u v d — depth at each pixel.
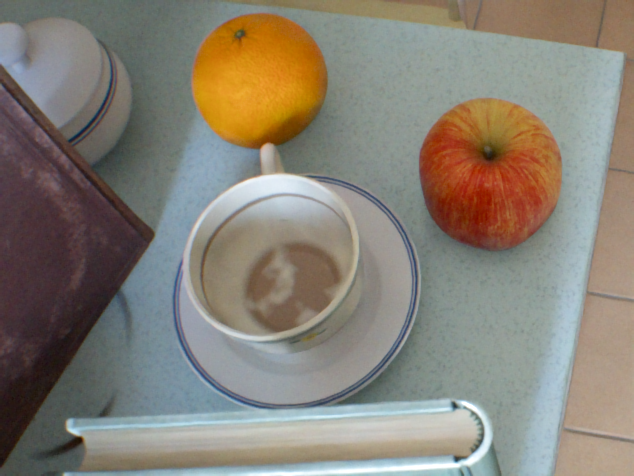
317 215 0.490
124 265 0.503
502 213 0.465
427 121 0.546
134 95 0.553
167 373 0.492
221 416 0.272
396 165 0.536
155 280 0.511
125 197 0.529
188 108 0.549
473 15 1.506
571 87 0.554
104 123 0.496
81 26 0.495
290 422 0.274
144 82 0.556
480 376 0.493
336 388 0.474
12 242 0.406
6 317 0.425
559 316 0.504
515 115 0.470
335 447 0.272
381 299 0.495
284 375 0.481
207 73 0.479
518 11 1.509
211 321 0.433
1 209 0.389
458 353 0.497
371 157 0.537
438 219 0.486
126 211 0.484
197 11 0.575
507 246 0.496
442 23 0.952
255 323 0.482
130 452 0.270
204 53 0.483
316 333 0.446
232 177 0.533
